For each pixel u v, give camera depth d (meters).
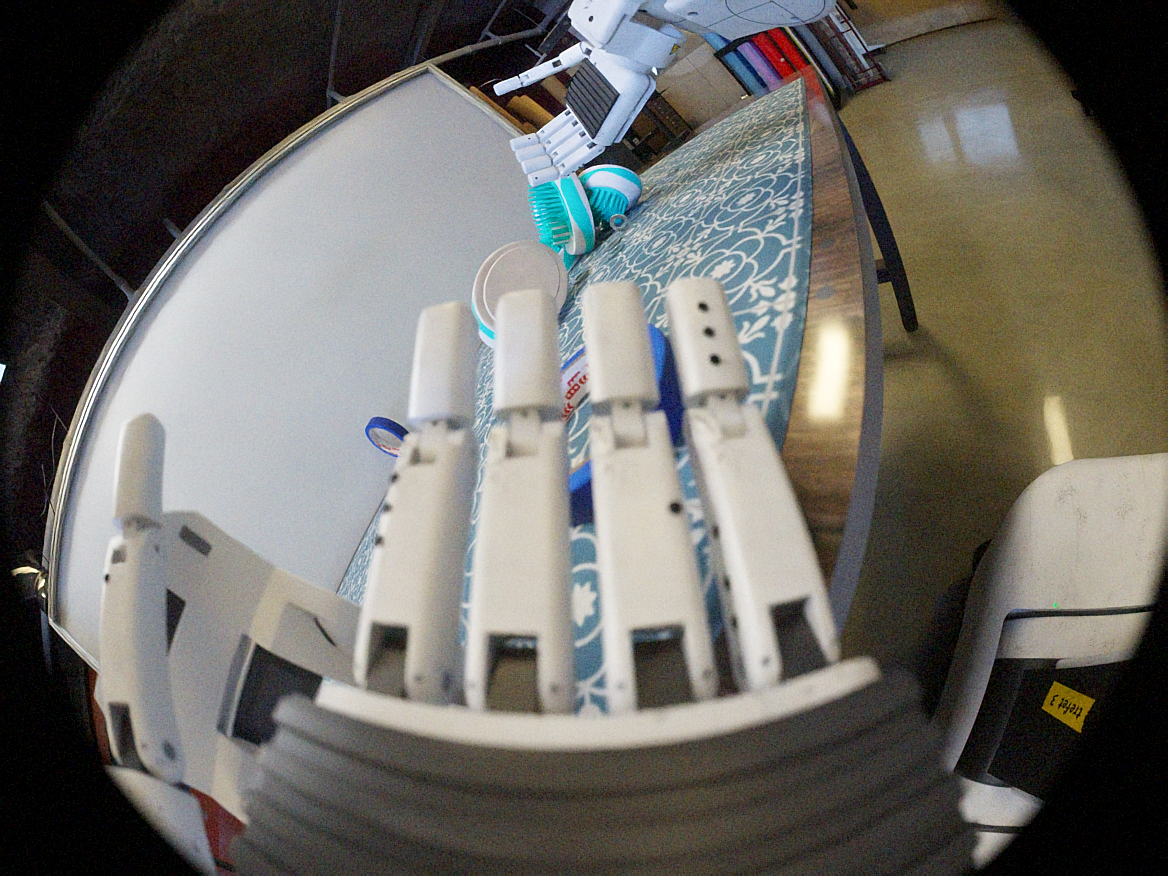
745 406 0.069
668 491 0.056
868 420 0.079
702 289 0.074
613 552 0.050
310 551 0.512
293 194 0.478
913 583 0.436
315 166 0.497
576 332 0.277
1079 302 0.237
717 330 0.071
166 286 0.325
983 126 0.531
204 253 0.373
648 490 0.057
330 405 0.555
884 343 0.742
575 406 0.199
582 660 0.093
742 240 0.168
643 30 0.155
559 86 1.782
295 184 0.477
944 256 0.652
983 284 0.518
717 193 0.241
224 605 0.054
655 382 0.070
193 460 0.381
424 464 0.063
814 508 0.073
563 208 0.399
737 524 0.051
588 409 0.185
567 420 0.196
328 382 0.553
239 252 0.424
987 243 0.520
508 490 0.059
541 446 0.064
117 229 0.703
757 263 0.146
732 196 0.215
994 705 0.097
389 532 0.054
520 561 0.050
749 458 0.059
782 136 0.219
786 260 0.130
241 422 0.448
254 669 0.054
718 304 0.073
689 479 0.108
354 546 0.565
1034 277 0.369
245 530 0.438
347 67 1.895
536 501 0.057
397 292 0.631
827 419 0.082
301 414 0.521
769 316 0.121
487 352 0.575
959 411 0.501
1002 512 0.343
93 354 0.916
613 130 0.260
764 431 0.062
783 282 0.125
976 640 0.147
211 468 0.405
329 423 0.553
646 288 0.225
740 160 0.254
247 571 0.064
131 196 0.681
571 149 0.295
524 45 3.824
